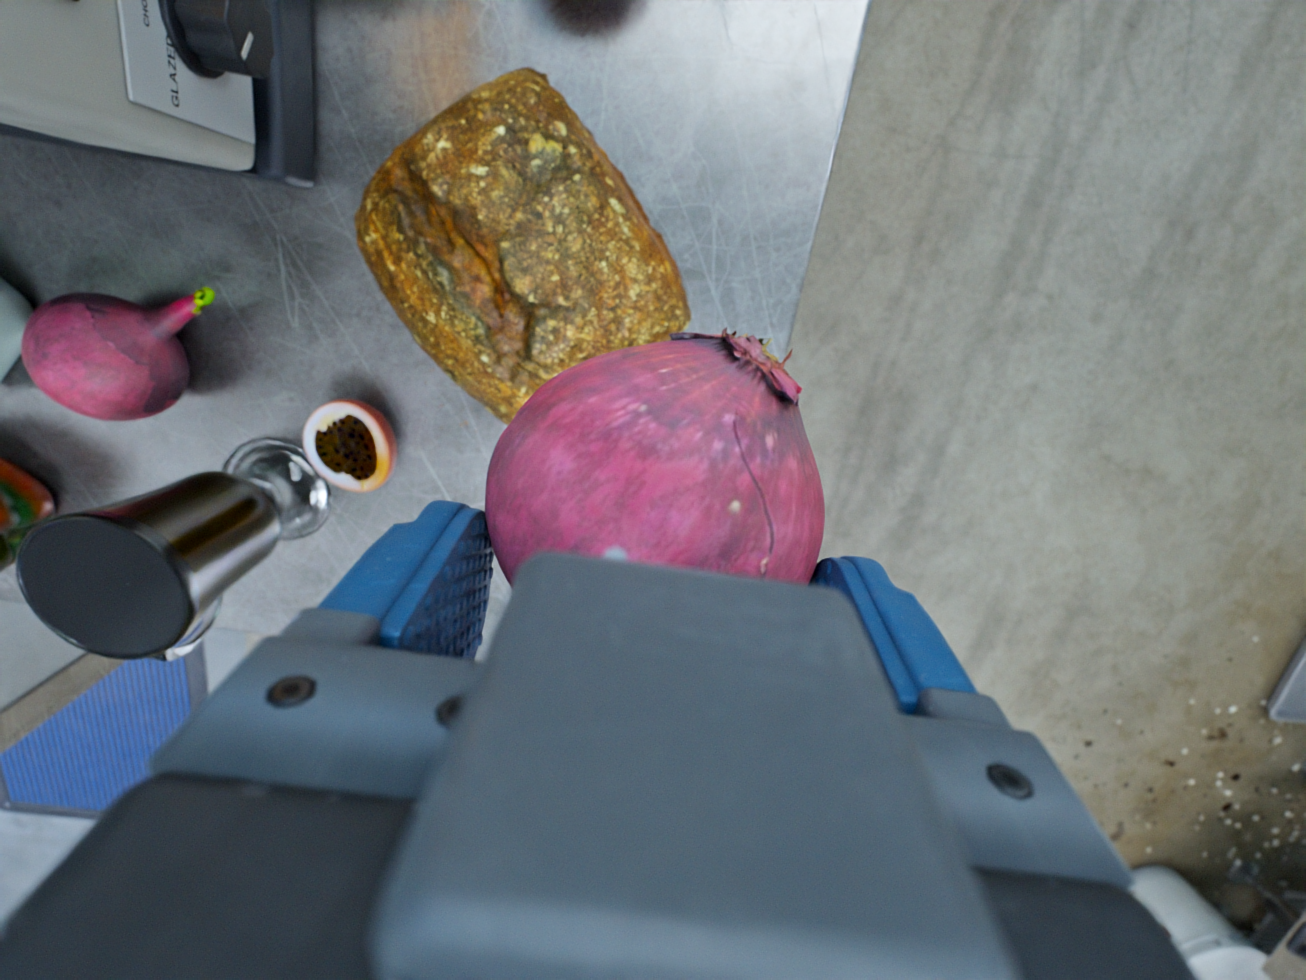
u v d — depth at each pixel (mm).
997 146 1140
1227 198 1179
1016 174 1158
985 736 73
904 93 1107
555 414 110
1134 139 1140
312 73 335
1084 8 1066
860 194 1165
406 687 68
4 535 389
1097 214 1185
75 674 854
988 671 1568
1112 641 1542
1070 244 1204
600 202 299
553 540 105
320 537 434
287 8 297
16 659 766
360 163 351
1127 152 1147
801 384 1294
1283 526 1434
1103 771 1696
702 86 340
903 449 1350
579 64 335
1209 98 1118
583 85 339
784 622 51
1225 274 1229
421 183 293
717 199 360
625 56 334
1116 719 1631
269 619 457
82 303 328
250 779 56
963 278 1223
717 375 112
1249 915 1920
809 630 51
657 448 102
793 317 386
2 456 409
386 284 316
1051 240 1201
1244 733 1656
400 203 292
